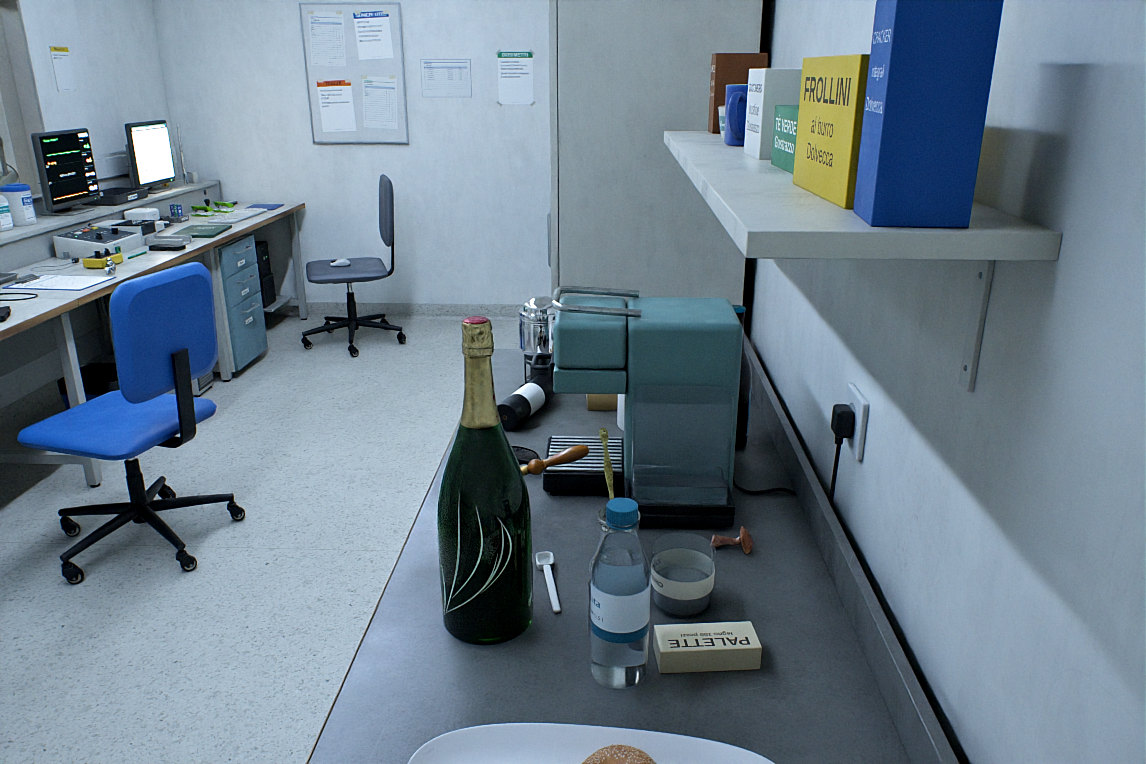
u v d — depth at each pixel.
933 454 0.918
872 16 1.158
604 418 1.684
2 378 3.916
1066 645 0.647
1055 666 0.662
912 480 0.980
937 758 0.775
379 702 0.926
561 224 2.026
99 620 2.571
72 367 3.220
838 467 1.297
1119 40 0.590
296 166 5.423
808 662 0.988
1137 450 0.563
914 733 0.833
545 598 1.108
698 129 1.941
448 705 0.921
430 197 5.453
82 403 2.960
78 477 3.478
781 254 0.674
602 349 1.278
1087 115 0.628
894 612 1.035
